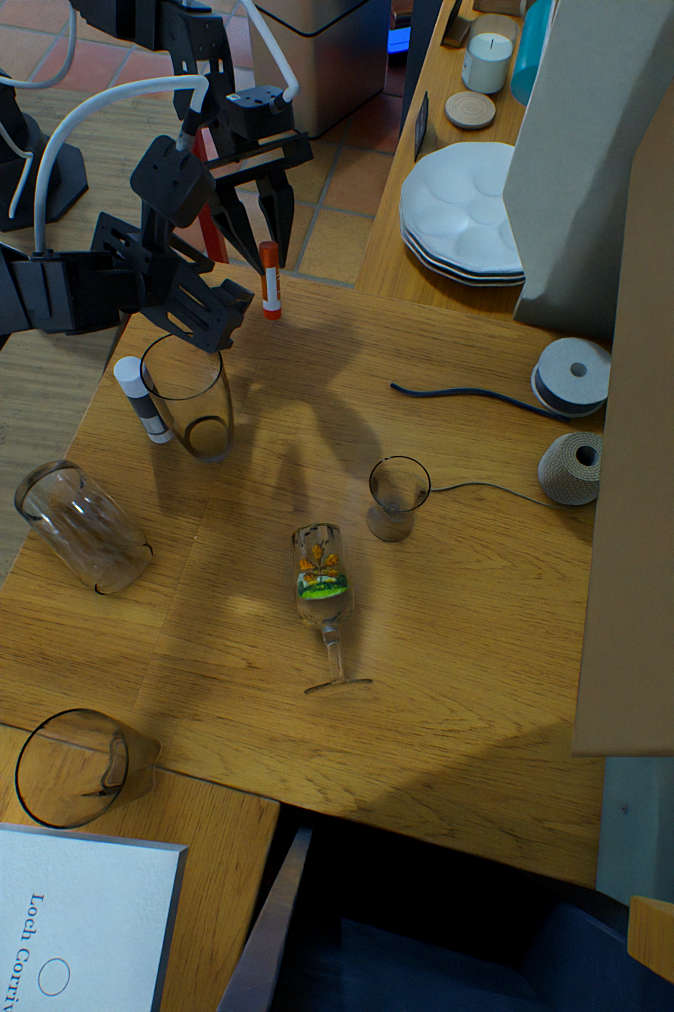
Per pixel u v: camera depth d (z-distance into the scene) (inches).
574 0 19.83
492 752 22.64
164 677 23.52
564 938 20.63
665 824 17.70
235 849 21.35
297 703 23.21
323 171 83.37
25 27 94.40
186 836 21.48
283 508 26.24
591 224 27.05
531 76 31.60
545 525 26.08
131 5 21.74
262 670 23.66
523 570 25.31
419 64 66.84
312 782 22.18
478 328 29.97
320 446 27.40
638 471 12.28
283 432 27.65
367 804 21.93
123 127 41.87
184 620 24.36
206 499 26.36
